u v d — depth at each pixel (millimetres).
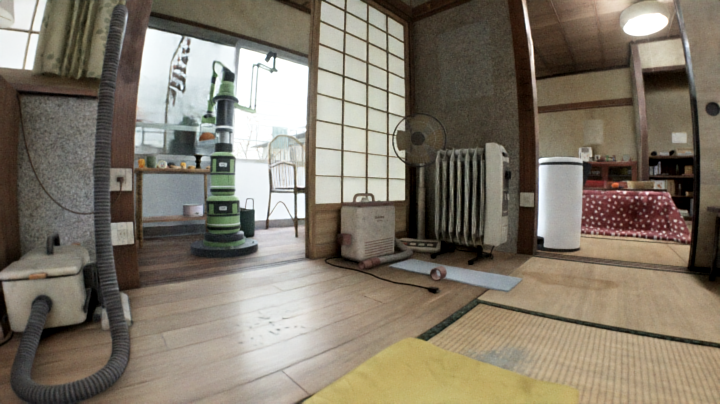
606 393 413
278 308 894
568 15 2642
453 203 1594
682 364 429
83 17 686
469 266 1414
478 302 945
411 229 2183
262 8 2553
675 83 3049
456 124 1942
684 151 2943
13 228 593
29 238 678
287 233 2452
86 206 821
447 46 1952
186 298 906
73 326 589
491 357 599
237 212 1687
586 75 3994
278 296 1001
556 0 2425
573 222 1623
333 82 1667
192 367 529
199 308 838
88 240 826
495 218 1406
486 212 1440
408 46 2137
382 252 1578
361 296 1029
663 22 1888
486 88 1772
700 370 392
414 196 2191
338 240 1483
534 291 1007
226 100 1625
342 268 1402
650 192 1949
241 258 1527
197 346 616
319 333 741
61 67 681
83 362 458
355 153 1813
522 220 1634
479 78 1801
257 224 2681
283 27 2742
